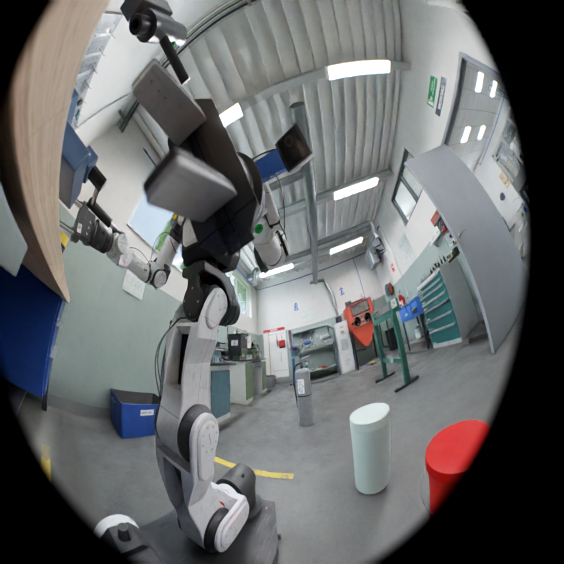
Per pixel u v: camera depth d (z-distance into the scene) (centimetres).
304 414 118.7
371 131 192.5
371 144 210.4
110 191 120.6
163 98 6.1
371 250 356.5
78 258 73.6
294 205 312.3
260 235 35.4
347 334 334.0
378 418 33.0
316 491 29.0
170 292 197.1
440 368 48.1
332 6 73.8
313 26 97.7
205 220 10.4
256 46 125.5
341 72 117.2
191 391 28.0
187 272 49.7
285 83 143.7
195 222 10.5
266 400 234.7
